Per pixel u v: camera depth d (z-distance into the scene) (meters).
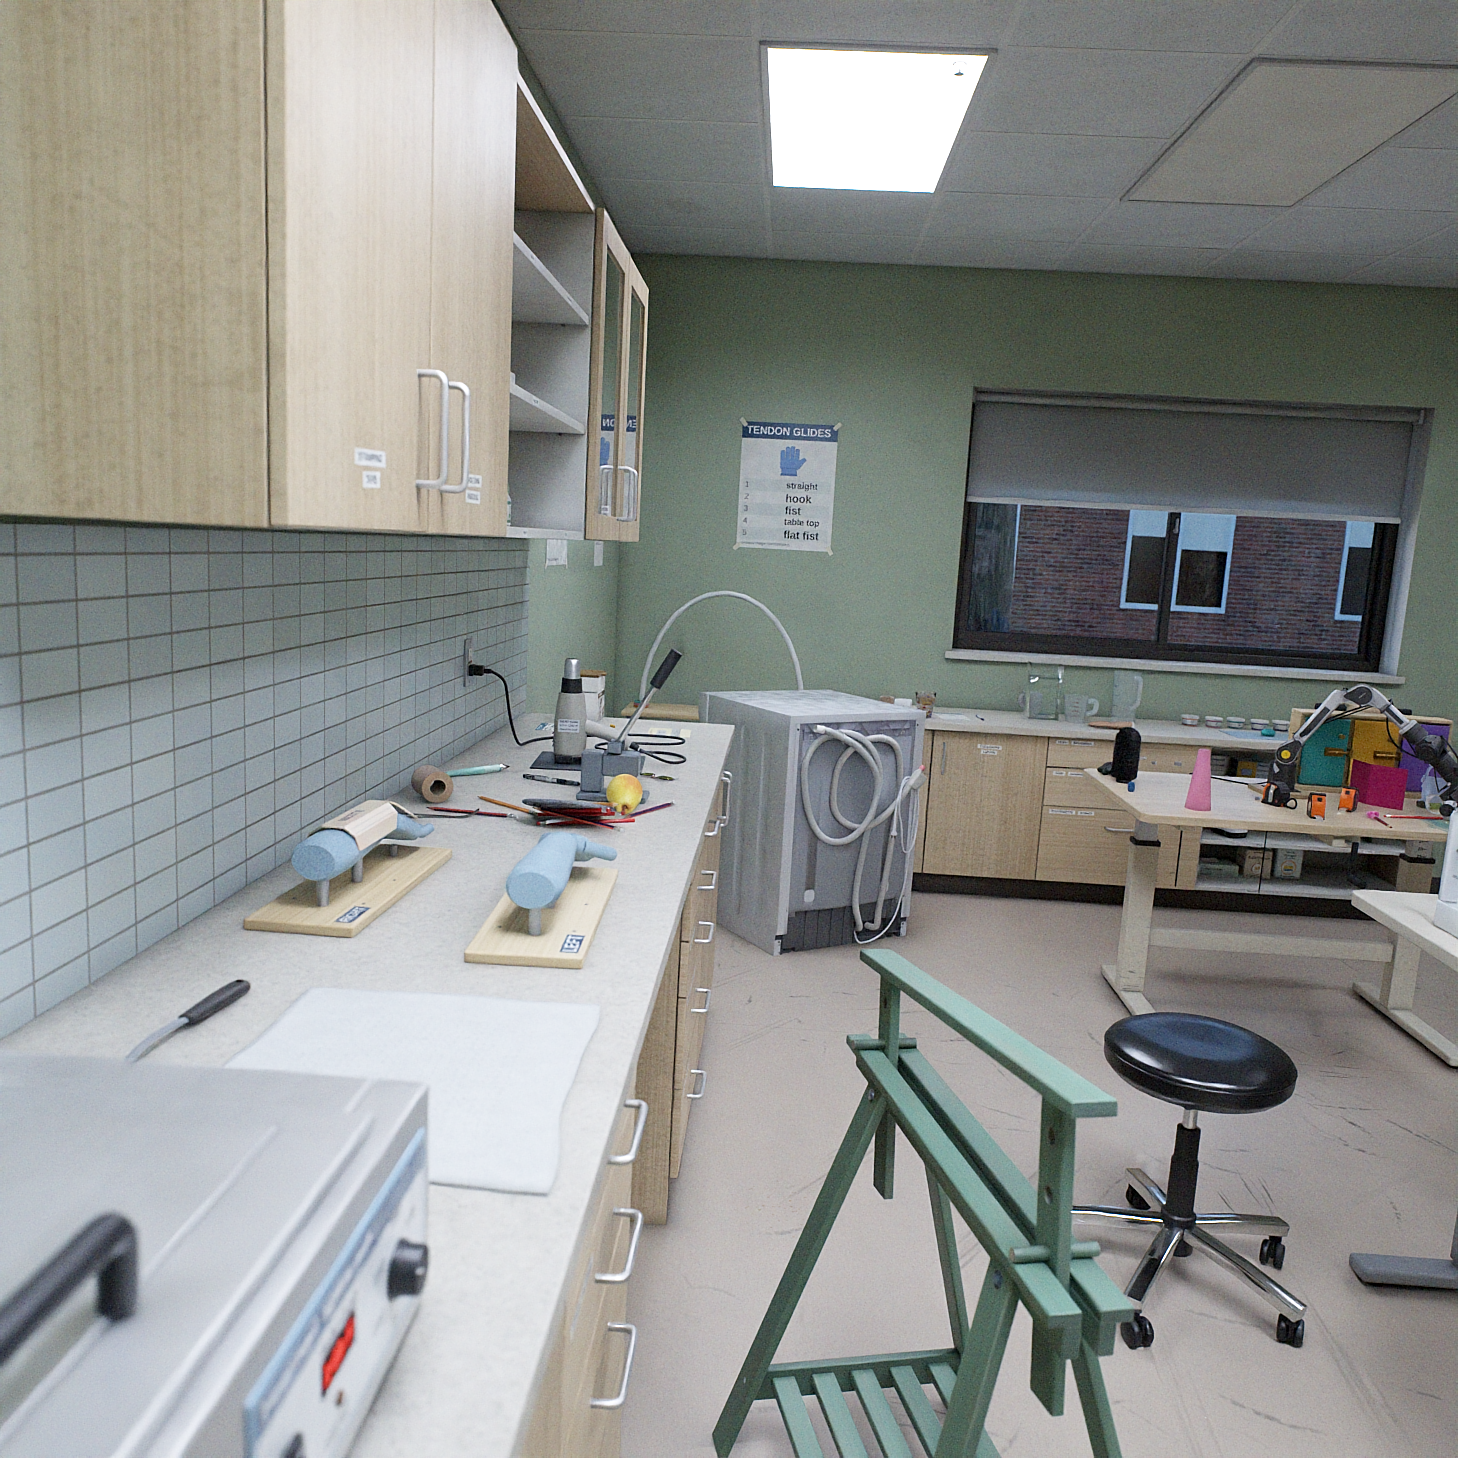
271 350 1.042
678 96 3.397
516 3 2.857
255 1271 0.571
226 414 1.051
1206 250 4.732
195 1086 0.779
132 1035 1.240
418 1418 0.728
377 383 1.267
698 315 5.294
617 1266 1.466
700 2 2.800
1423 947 2.212
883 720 4.330
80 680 1.314
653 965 1.526
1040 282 5.197
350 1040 1.248
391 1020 1.303
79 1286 0.487
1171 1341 2.260
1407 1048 3.738
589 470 2.685
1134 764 3.902
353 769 2.179
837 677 5.514
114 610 1.372
